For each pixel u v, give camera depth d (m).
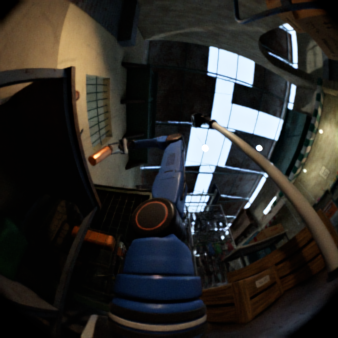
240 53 2.443
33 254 0.289
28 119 0.299
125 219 0.999
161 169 0.539
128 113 2.378
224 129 0.551
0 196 0.187
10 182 0.273
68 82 0.263
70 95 0.285
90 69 0.895
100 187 0.790
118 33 1.116
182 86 3.972
